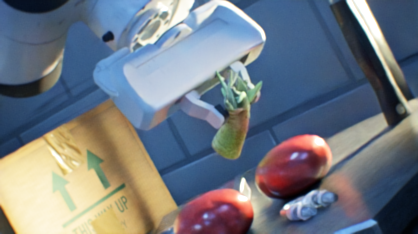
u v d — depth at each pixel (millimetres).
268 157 1173
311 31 1799
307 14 1791
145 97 1102
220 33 1194
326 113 1840
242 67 1181
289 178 1152
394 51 1724
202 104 1130
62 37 1171
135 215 1478
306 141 1165
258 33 1210
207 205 1094
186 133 2029
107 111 1509
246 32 1206
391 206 911
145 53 1141
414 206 937
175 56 1155
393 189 951
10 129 2297
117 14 1156
